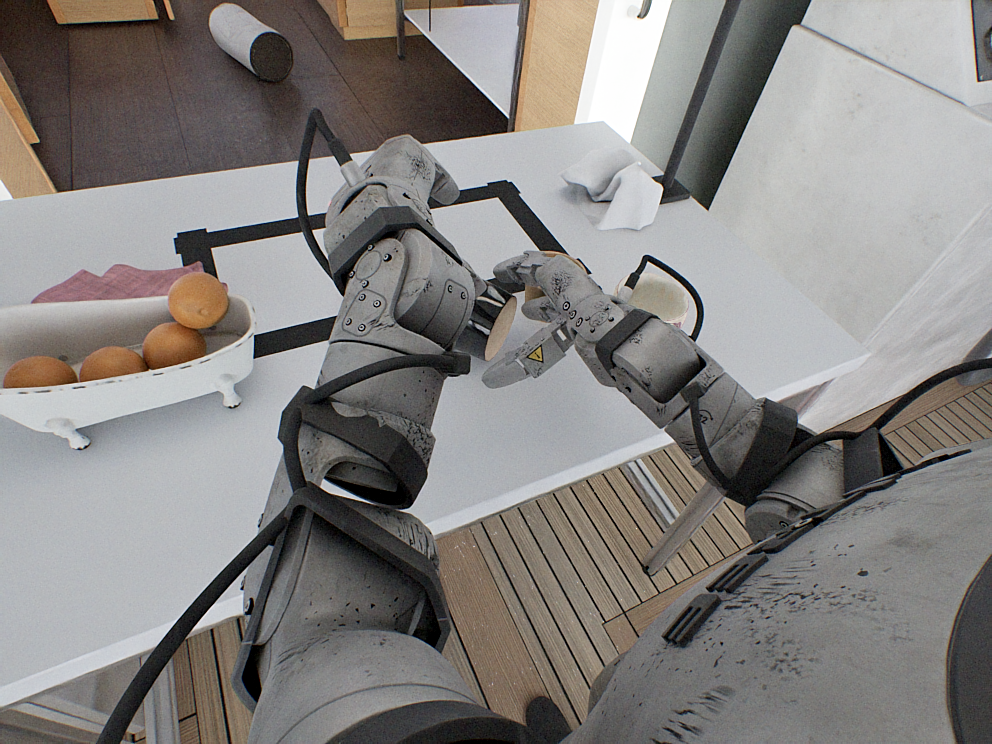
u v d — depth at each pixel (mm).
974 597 101
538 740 121
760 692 104
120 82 2516
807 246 1169
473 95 2786
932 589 106
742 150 1245
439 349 255
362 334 242
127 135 2234
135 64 2647
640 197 755
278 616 197
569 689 1088
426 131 2496
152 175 2071
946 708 87
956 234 919
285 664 160
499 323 558
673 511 1122
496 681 1084
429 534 245
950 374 297
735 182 1287
